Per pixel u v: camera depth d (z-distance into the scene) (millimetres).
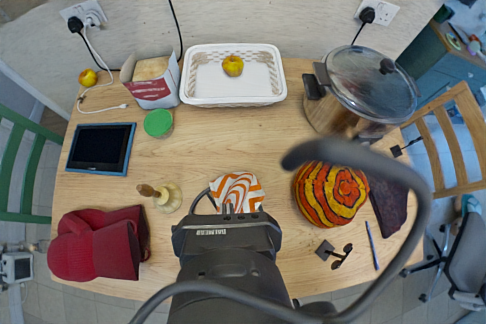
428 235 1024
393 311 965
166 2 426
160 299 71
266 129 540
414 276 1048
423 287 1013
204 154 509
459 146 497
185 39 566
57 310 833
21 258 818
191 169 495
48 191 1124
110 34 485
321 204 358
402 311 959
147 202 461
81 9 362
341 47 423
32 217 490
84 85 540
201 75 588
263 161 511
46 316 794
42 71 533
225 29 544
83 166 467
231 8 472
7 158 414
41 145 571
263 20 517
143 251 395
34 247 307
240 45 554
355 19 488
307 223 464
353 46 429
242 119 547
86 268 321
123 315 909
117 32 485
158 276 404
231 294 68
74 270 316
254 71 602
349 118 403
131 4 407
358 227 463
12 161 437
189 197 472
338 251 442
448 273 650
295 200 436
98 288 374
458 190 490
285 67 619
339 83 381
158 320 925
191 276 108
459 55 665
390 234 443
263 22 524
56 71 560
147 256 395
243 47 556
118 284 386
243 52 573
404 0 382
